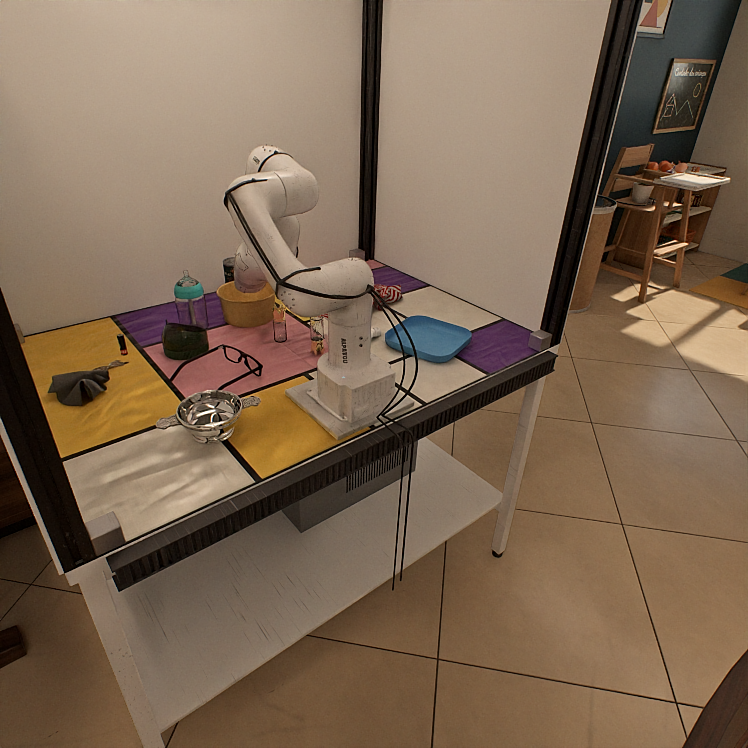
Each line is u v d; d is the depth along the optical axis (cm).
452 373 117.3
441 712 129.8
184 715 106.7
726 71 402.4
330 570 136.9
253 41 129.8
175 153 129.5
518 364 122.3
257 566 137.3
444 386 112.6
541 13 110.1
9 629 139.4
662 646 146.3
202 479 86.3
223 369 115.6
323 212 163.4
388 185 162.7
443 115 138.0
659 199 328.7
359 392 96.1
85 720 125.8
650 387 261.9
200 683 111.7
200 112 129.1
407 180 155.6
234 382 106.6
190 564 137.1
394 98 149.8
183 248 140.7
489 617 152.1
